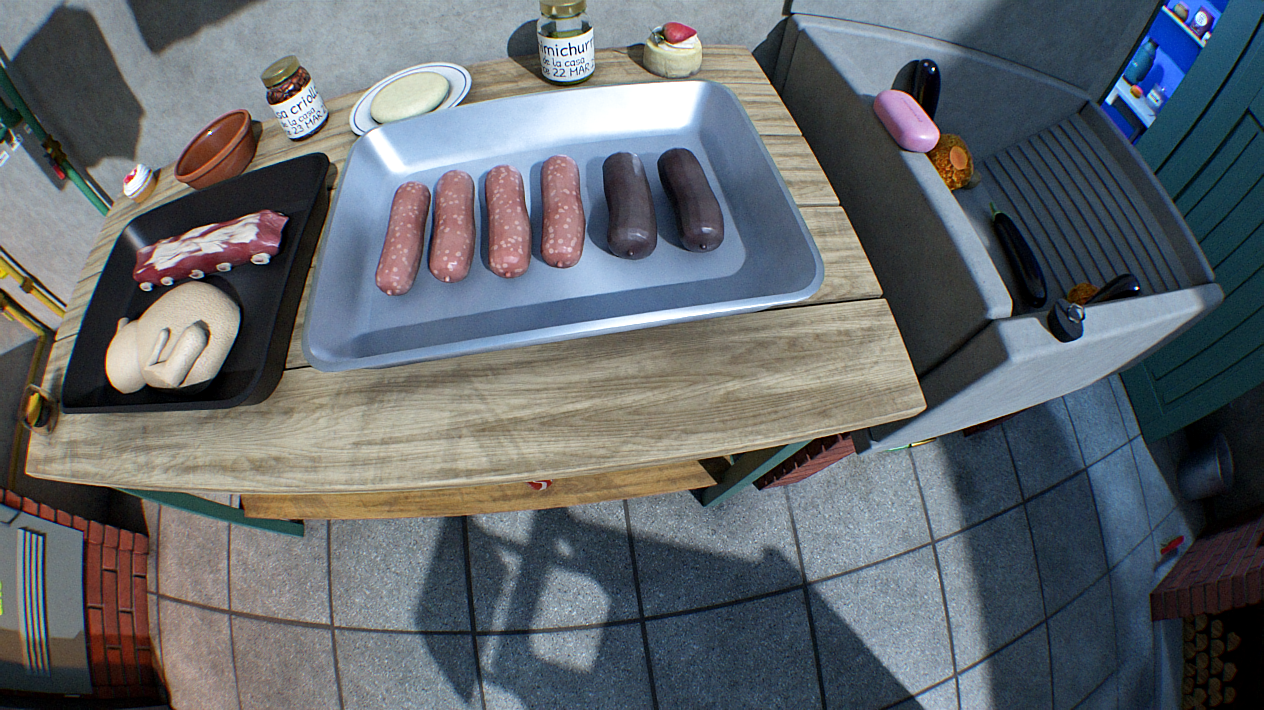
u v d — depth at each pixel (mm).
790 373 355
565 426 333
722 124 454
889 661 872
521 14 523
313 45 472
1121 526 961
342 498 809
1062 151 667
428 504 816
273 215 390
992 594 925
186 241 360
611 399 343
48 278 567
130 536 810
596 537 1030
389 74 556
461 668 869
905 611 930
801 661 890
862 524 1040
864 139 462
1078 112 640
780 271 380
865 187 482
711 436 331
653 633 929
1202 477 854
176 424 314
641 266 396
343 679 819
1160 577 836
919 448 1129
